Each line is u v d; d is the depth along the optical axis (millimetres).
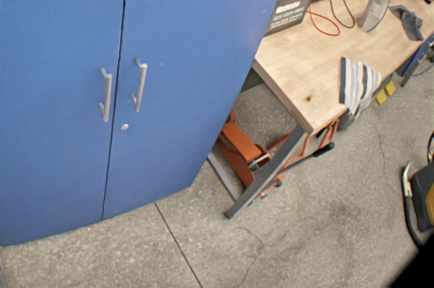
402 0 1435
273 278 1180
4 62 674
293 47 1171
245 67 1041
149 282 1245
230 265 1277
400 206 1302
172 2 744
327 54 1140
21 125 807
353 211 1376
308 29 1248
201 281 1228
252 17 895
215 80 1011
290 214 1449
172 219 1501
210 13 815
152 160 1192
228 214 1465
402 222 1211
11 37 645
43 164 949
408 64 1607
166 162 1254
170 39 814
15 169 918
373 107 1935
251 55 1012
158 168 1262
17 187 986
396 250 1082
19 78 713
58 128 864
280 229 1390
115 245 1401
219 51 925
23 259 1322
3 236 1220
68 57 728
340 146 1736
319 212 1424
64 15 660
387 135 1733
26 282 1230
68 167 1007
